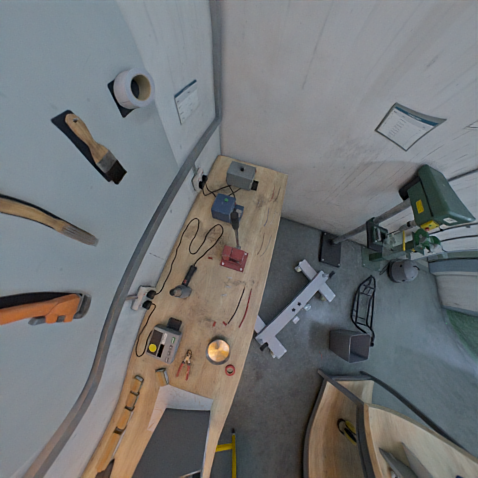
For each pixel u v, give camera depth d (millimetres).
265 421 1259
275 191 1267
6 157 166
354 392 1211
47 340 267
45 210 226
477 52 431
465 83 468
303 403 1354
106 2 212
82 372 377
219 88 828
